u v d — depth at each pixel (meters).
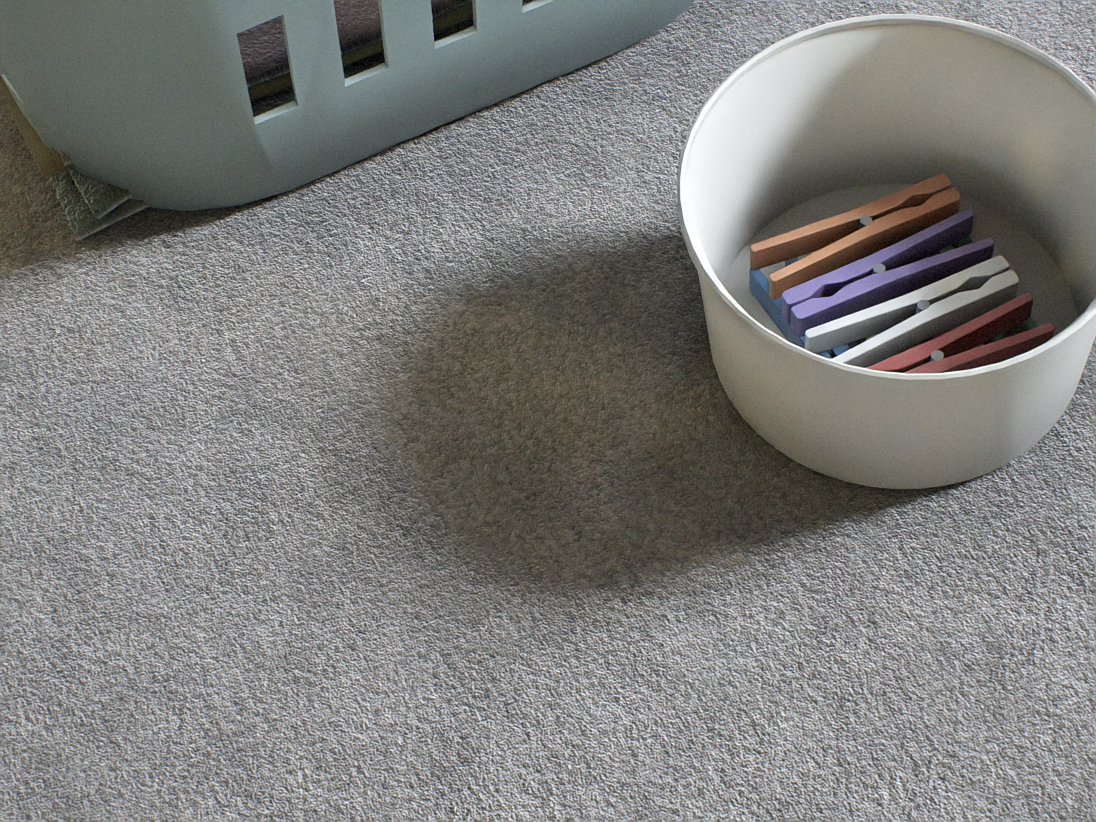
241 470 0.777
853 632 0.730
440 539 0.758
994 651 0.723
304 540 0.761
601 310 0.803
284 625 0.744
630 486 0.764
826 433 0.735
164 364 0.803
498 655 0.734
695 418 0.777
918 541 0.746
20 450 0.787
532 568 0.750
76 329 0.813
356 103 0.811
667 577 0.745
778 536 0.750
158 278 0.823
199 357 0.803
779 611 0.736
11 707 0.734
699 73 0.859
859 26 0.769
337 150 0.828
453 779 0.711
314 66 0.782
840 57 0.774
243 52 0.846
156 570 0.758
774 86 0.770
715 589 0.741
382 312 0.809
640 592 0.743
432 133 0.851
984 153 0.797
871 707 0.715
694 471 0.766
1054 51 0.855
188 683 0.735
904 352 0.756
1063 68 0.750
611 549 0.752
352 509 0.766
